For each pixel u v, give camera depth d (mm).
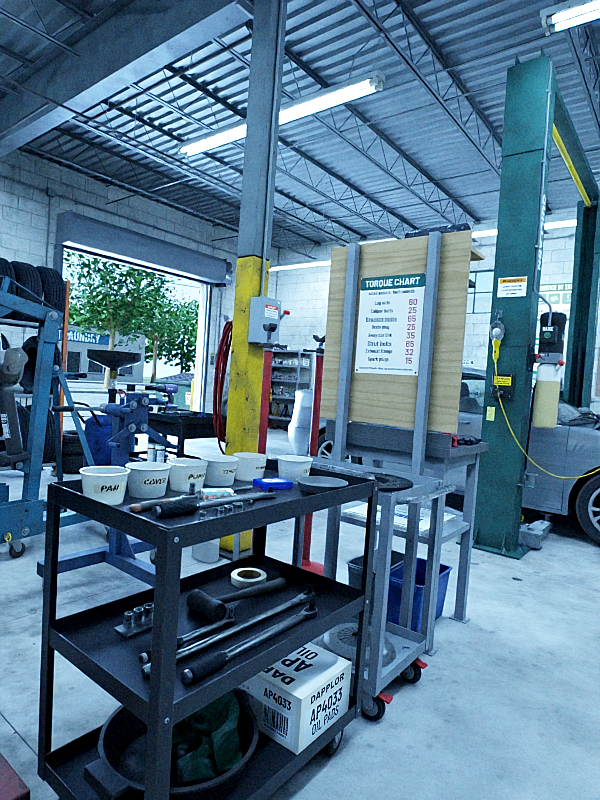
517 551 3584
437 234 2049
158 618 903
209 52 4867
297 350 10998
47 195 7663
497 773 1474
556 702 1843
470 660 2107
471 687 1911
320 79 5125
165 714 912
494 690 1899
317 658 1522
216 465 1435
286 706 1350
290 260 11753
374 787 1395
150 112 6035
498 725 1695
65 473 5238
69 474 5204
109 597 2464
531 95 3511
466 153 6550
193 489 1251
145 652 1119
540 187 3493
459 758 1528
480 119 5661
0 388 1033
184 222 9748
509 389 3543
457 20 4155
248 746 1264
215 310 10555
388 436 2246
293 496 1381
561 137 4534
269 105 3075
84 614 1265
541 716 1756
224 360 3273
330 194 8294
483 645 2241
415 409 2143
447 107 4785
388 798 1359
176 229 9613
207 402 10579
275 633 1269
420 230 2226
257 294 3123
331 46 4607
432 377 2098
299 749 1327
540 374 3489
